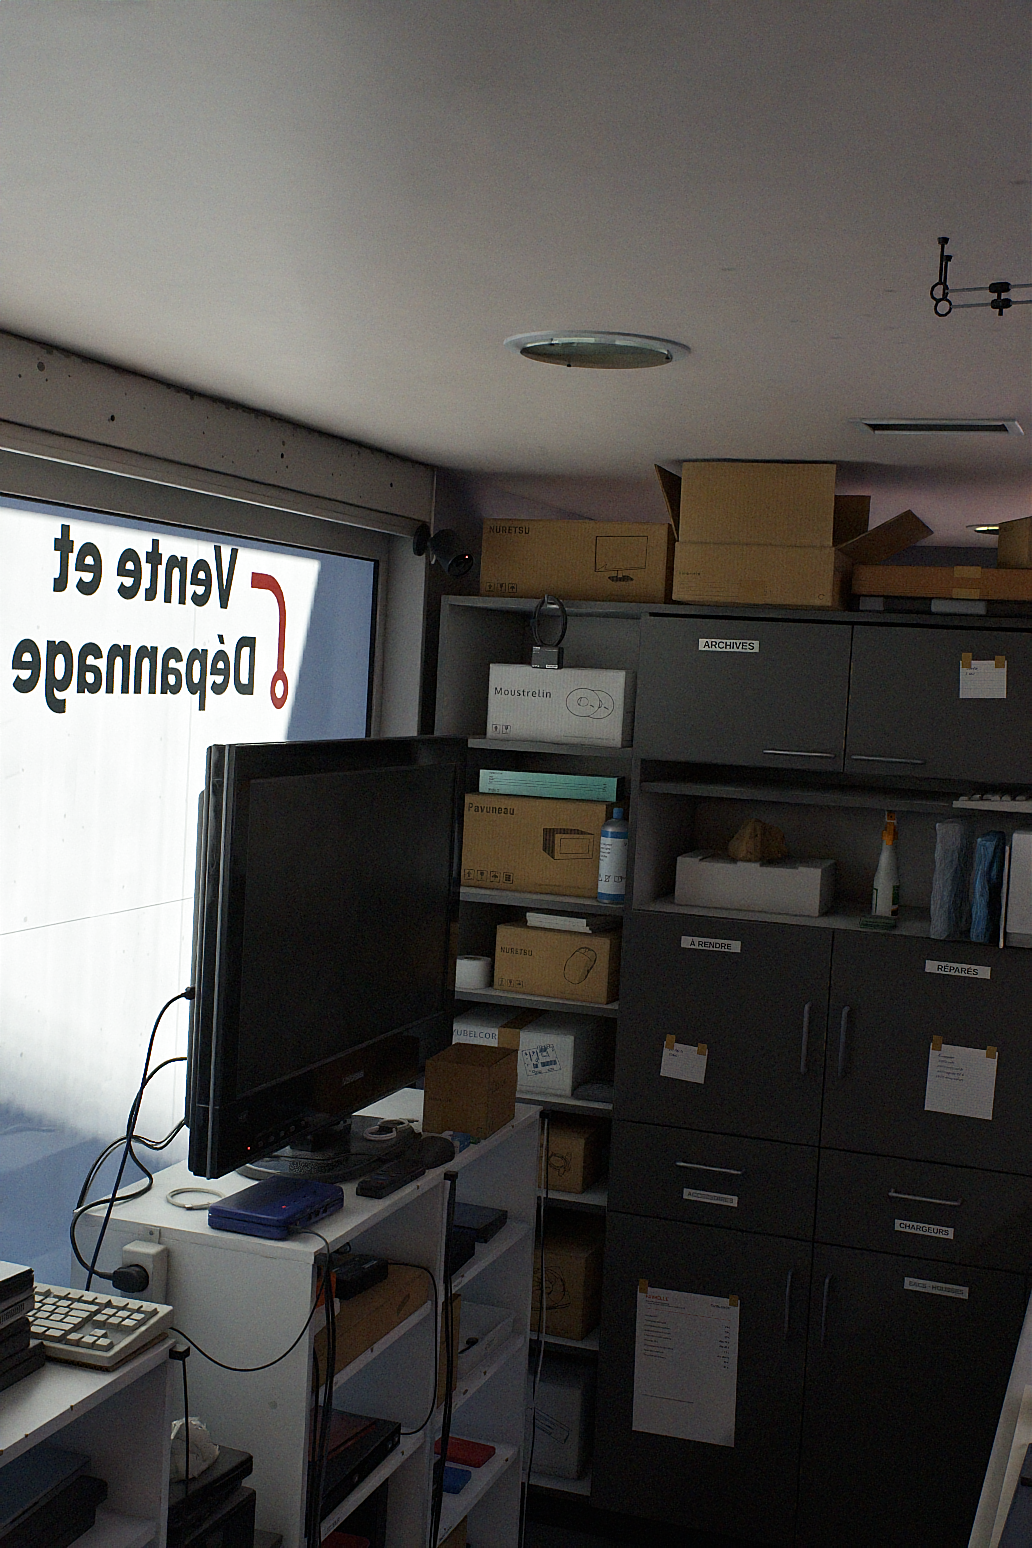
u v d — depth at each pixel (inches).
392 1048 129.78
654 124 54.93
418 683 154.31
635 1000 148.48
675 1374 148.53
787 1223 145.06
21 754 108.43
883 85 50.27
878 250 69.25
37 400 100.81
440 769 135.13
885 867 149.60
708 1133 146.91
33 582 108.35
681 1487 148.74
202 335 95.82
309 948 116.41
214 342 97.79
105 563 115.41
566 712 152.22
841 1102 143.29
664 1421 148.99
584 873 154.09
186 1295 106.23
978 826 158.50
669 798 157.63
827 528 134.92
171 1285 106.53
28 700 108.71
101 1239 105.50
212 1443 98.26
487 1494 142.74
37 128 58.93
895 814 148.62
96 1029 118.23
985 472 137.04
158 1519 89.17
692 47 48.05
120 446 108.95
